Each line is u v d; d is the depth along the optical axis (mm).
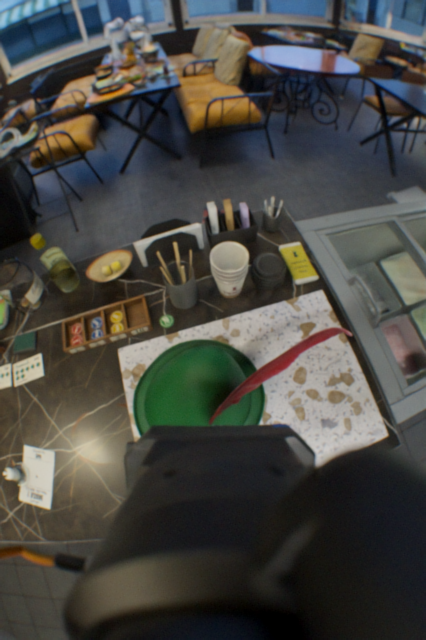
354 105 2946
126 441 501
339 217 743
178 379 429
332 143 2439
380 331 583
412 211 750
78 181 2432
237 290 597
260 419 491
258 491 69
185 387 420
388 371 536
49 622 854
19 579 976
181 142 2570
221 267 598
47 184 2496
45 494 454
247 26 3077
